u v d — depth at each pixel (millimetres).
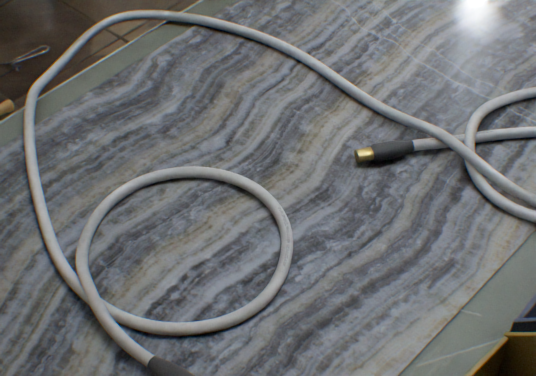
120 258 568
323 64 688
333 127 652
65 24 2109
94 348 523
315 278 561
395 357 524
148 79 683
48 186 607
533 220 591
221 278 560
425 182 618
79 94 672
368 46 715
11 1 2171
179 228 586
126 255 570
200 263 567
